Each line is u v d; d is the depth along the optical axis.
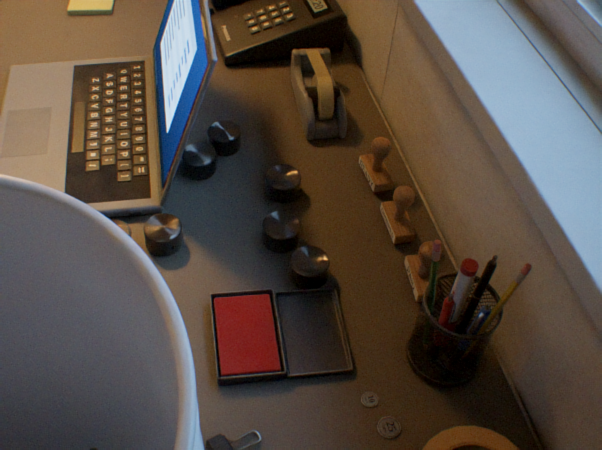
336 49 1.150
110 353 0.470
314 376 0.741
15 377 0.535
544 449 0.712
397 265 0.858
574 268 0.473
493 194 0.765
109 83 1.031
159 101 0.963
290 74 1.089
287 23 1.118
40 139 0.939
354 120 1.042
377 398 0.730
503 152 0.551
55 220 0.398
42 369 0.527
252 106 1.046
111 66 1.063
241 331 0.759
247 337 0.755
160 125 0.932
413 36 0.923
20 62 1.082
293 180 0.905
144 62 1.075
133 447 0.561
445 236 0.906
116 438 0.572
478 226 0.810
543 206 0.503
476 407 0.732
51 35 1.138
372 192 0.941
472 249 0.833
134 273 0.369
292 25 1.112
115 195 0.879
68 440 0.607
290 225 0.852
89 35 1.145
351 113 1.052
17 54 1.096
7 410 0.565
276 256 0.853
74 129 0.956
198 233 0.868
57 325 0.480
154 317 0.367
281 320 0.787
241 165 0.957
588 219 0.492
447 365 0.717
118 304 0.415
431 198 0.936
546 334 0.687
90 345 0.480
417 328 0.786
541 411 0.711
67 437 0.603
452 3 0.685
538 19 0.680
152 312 0.368
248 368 0.729
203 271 0.829
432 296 0.705
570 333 0.645
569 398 0.656
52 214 0.396
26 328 0.490
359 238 0.884
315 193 0.932
